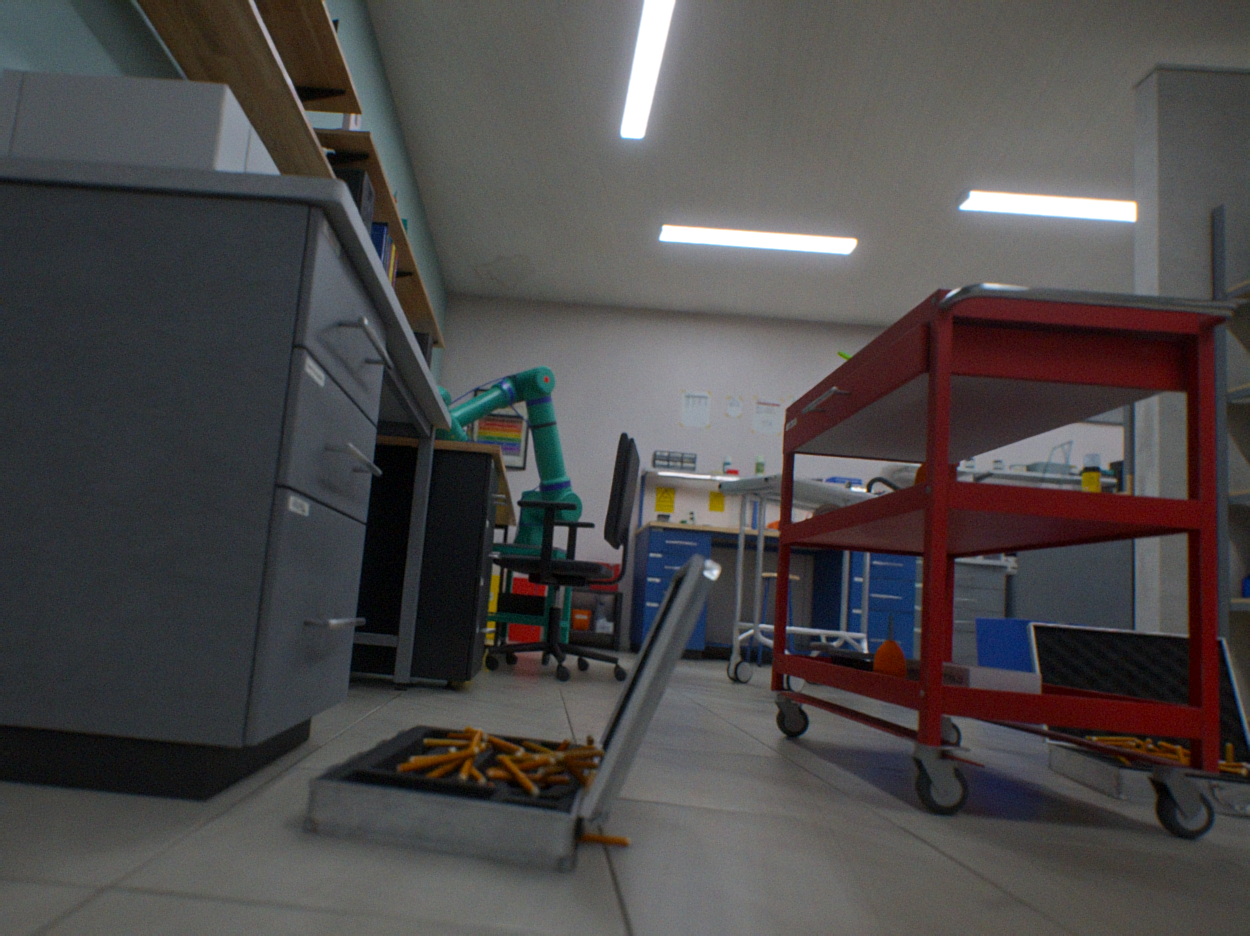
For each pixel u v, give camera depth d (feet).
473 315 18.529
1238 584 7.919
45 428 2.952
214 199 3.041
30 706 2.833
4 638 2.864
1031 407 4.413
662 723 5.951
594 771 2.909
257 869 2.205
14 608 2.876
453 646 6.817
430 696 6.321
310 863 2.290
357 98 6.966
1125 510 3.723
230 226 3.027
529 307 18.515
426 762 2.817
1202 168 8.433
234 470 2.914
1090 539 4.522
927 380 4.113
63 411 2.958
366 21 9.684
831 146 11.669
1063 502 3.735
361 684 6.708
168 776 2.824
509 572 12.236
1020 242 13.943
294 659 3.176
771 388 18.137
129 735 2.812
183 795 2.815
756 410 18.084
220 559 2.877
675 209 13.870
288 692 3.134
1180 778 3.625
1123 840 3.485
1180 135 8.482
